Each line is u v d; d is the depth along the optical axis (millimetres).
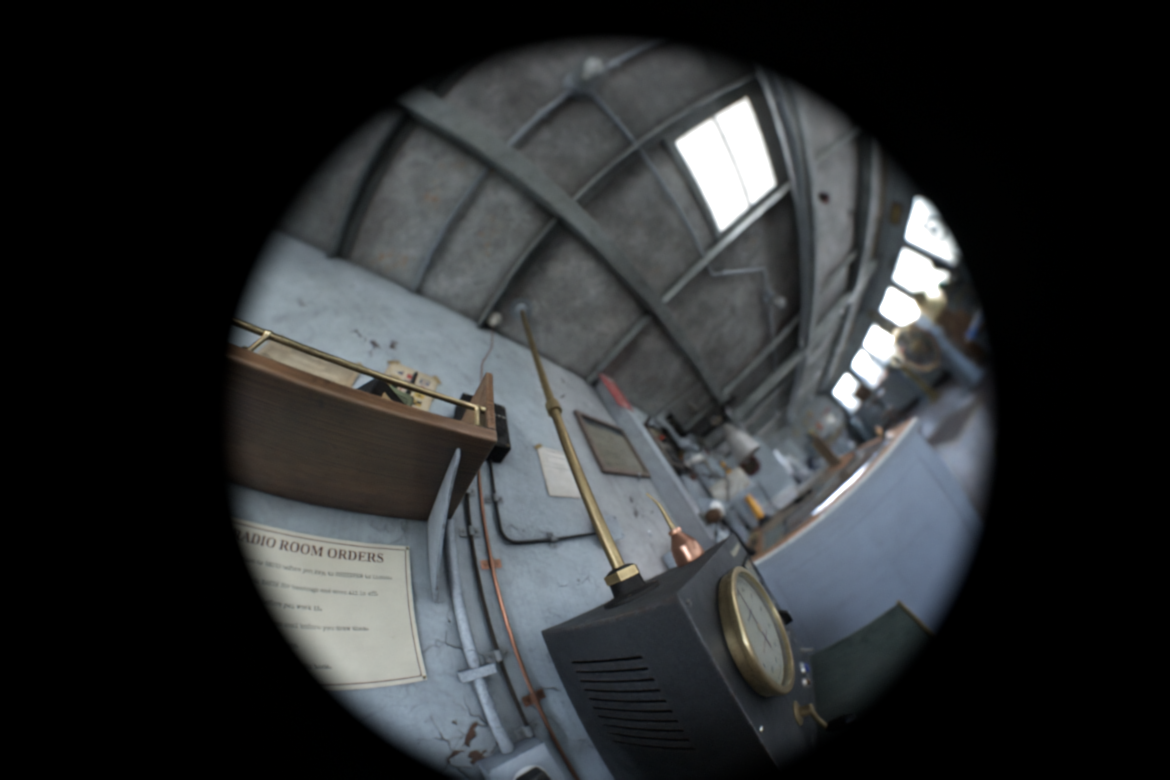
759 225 994
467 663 156
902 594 256
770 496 2594
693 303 1340
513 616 262
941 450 859
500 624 238
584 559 456
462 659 163
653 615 154
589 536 522
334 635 72
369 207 324
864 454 672
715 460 1938
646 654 141
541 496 512
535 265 835
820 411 5175
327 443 117
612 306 1153
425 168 340
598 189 659
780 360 2536
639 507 793
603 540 313
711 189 765
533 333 1083
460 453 213
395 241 475
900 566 303
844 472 745
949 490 234
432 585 207
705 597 163
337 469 138
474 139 304
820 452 1335
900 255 1172
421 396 422
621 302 1155
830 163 585
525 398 773
